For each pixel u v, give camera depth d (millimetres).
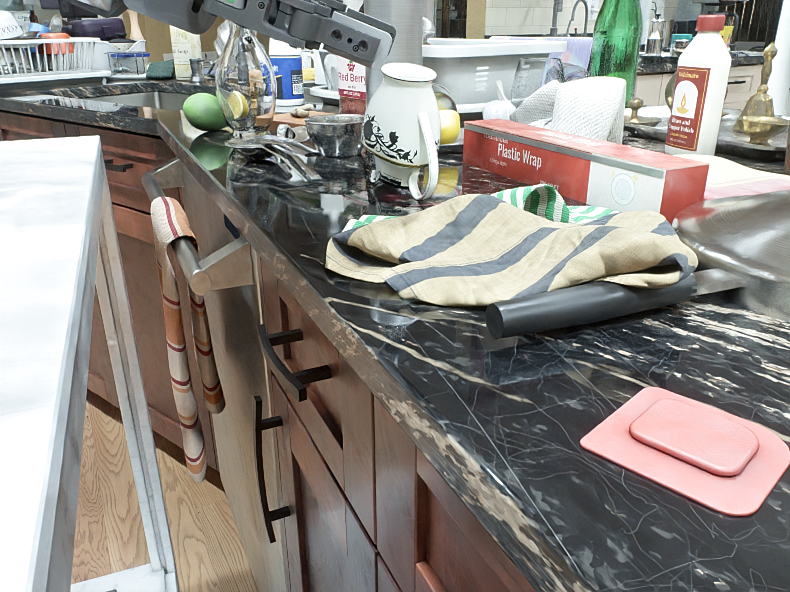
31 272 420
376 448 445
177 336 861
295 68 1339
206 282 717
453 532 371
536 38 1900
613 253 357
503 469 254
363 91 1049
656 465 252
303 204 625
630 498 238
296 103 1363
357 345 367
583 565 209
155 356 1548
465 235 458
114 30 2289
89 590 1152
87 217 543
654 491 241
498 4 2801
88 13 5440
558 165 644
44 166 733
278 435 762
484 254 445
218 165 800
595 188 603
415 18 687
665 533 221
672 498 237
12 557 195
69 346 330
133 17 2370
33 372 299
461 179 717
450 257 440
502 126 745
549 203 538
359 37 377
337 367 498
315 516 691
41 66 2035
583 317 353
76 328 367
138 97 1955
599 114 731
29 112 1500
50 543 218
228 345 1013
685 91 789
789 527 223
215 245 961
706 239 433
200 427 953
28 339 330
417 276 409
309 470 645
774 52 937
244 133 841
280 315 648
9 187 640
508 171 721
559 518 228
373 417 444
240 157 846
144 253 1430
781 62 3943
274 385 733
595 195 604
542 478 248
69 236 490
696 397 300
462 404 297
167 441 1813
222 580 1359
